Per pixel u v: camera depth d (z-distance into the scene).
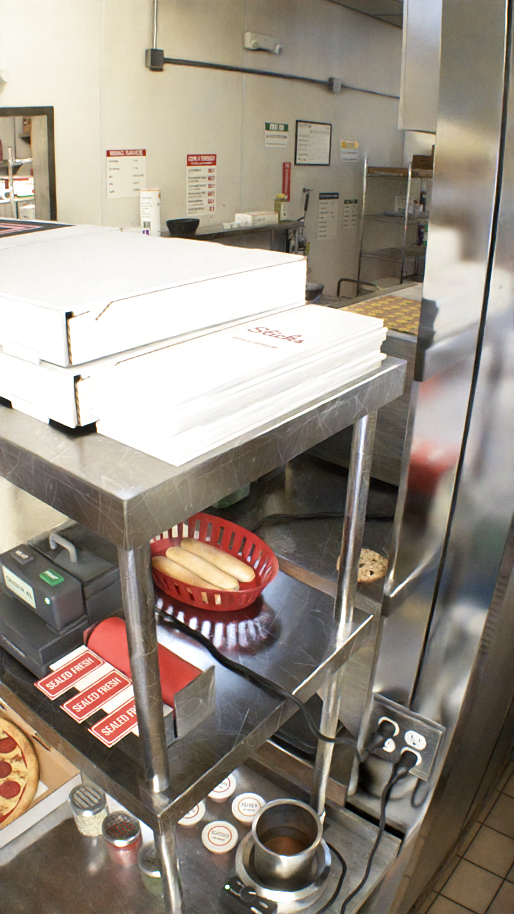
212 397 0.482
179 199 4.016
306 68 4.541
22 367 0.535
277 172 4.671
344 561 0.809
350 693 1.061
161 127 3.705
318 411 0.590
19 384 0.546
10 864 0.972
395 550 0.839
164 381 0.485
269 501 1.196
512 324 0.646
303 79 4.508
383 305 1.331
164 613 0.843
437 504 0.776
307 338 0.594
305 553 1.052
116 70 3.308
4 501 1.098
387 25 5.176
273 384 0.538
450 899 1.698
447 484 0.759
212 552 0.944
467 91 0.584
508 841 1.872
